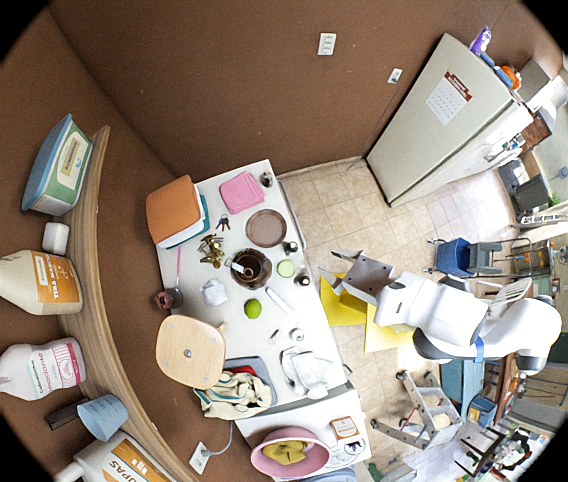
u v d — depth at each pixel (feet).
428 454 3.111
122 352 1.038
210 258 2.058
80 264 0.628
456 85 1.655
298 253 2.265
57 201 0.547
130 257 1.658
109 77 1.075
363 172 5.796
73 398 0.343
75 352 0.463
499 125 1.272
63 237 0.606
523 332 0.415
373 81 2.664
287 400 1.854
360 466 2.214
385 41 1.706
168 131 2.505
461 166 2.945
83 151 0.695
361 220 5.428
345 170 5.780
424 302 0.762
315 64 2.171
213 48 1.489
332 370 1.888
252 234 2.275
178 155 3.155
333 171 5.754
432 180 3.373
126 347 1.115
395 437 2.739
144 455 0.354
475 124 1.726
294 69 2.206
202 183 2.433
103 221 1.319
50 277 0.401
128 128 1.903
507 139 1.798
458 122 2.057
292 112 3.176
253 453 1.365
